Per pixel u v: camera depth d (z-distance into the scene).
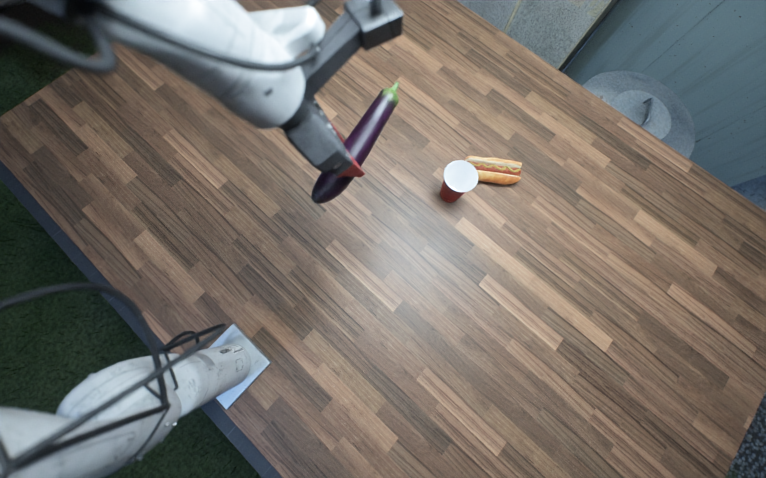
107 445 0.274
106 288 0.292
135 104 0.813
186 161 0.773
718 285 0.731
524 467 0.618
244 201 0.750
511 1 1.067
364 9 0.265
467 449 0.623
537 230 0.754
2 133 0.778
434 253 0.730
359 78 0.858
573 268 0.731
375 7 0.255
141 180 0.756
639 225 0.766
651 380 0.670
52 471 0.225
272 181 0.766
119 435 0.286
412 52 0.888
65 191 0.742
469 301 0.703
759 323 0.710
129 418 0.277
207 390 0.471
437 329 0.684
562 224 0.760
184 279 0.695
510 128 0.830
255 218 0.739
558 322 0.696
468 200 0.770
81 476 0.260
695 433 0.644
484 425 0.636
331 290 0.699
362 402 0.640
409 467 0.611
